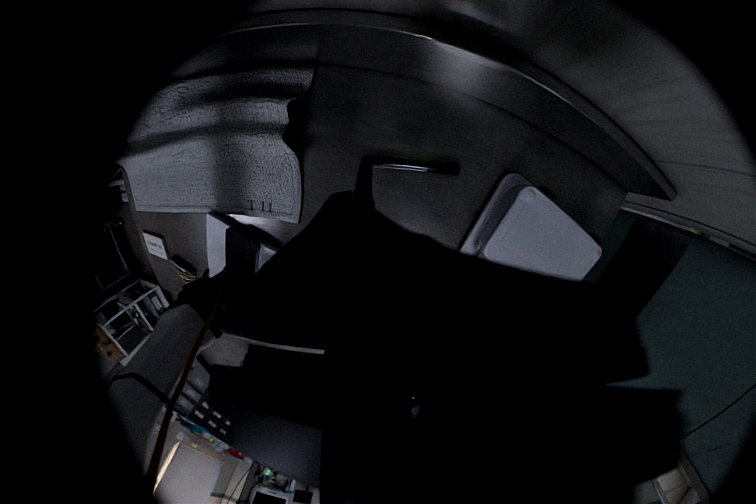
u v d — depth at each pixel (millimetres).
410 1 64
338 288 55
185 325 134
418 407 52
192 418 1431
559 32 62
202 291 168
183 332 129
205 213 215
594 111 121
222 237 231
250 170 193
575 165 225
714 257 173
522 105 160
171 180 161
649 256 304
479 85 148
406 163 212
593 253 236
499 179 240
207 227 216
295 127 178
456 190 248
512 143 212
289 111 164
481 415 59
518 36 79
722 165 67
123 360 643
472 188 247
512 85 130
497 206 243
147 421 60
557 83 111
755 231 79
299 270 61
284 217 243
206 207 207
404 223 271
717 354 152
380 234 63
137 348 745
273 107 139
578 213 269
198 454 1705
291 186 218
